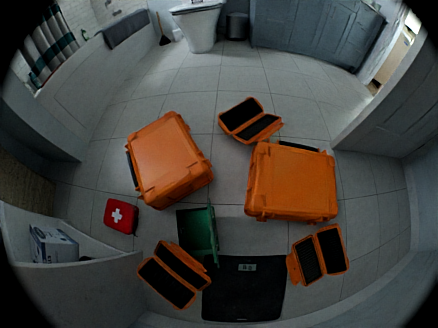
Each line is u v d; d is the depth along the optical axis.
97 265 0.201
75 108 0.464
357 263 0.375
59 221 0.346
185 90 0.743
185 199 0.515
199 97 0.715
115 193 0.518
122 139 0.625
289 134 0.621
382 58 0.525
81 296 0.102
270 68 0.840
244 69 0.825
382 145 0.472
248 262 0.408
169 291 0.353
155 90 0.762
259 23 0.731
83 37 0.536
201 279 0.343
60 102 0.341
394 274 0.233
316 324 0.230
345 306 0.255
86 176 0.546
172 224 0.479
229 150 0.590
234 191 0.526
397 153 0.512
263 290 0.363
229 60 0.878
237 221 0.485
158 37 1.117
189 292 0.369
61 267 0.092
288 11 0.583
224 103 0.693
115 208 0.442
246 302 0.346
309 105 0.702
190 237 0.462
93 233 0.437
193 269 0.339
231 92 0.727
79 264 0.146
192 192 0.489
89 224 0.451
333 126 0.649
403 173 0.530
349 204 0.489
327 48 0.799
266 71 0.821
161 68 0.873
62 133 0.403
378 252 0.371
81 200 0.494
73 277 0.111
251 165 0.479
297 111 0.679
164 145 0.459
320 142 0.607
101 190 0.520
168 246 0.362
